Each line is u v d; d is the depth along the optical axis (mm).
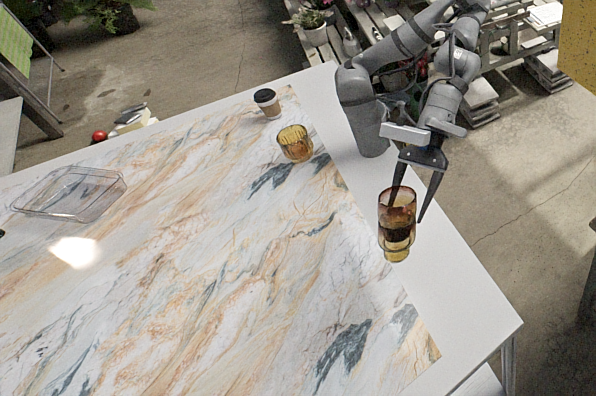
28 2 2991
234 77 2746
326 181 1207
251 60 2896
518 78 2887
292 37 3140
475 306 960
